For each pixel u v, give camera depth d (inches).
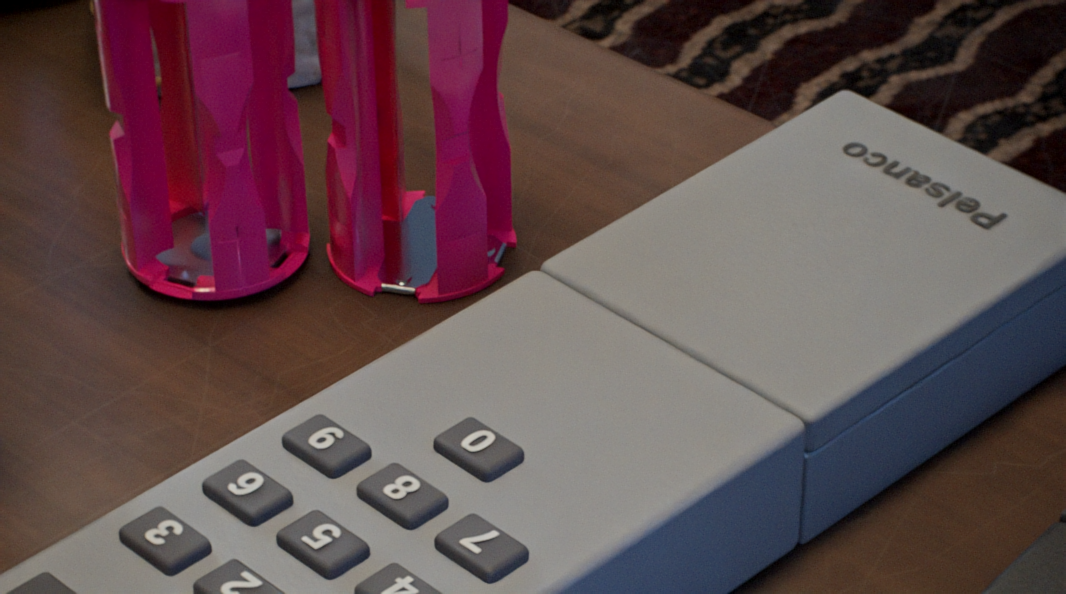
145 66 15.24
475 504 13.19
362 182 15.59
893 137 15.47
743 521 13.61
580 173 16.70
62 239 16.28
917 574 13.96
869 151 15.37
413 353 14.08
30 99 17.41
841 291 14.41
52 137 17.09
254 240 15.53
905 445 14.39
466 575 12.82
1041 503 14.35
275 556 12.94
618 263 14.63
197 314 15.71
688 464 13.39
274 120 15.66
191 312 15.72
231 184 15.26
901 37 57.36
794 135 15.51
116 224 16.38
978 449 14.69
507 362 14.01
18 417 15.04
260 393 15.16
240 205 15.36
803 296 14.38
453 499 13.22
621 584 13.11
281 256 15.96
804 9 58.26
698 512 13.30
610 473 13.35
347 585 12.78
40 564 12.93
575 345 14.11
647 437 13.54
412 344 14.14
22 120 17.24
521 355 14.05
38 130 17.15
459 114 15.08
